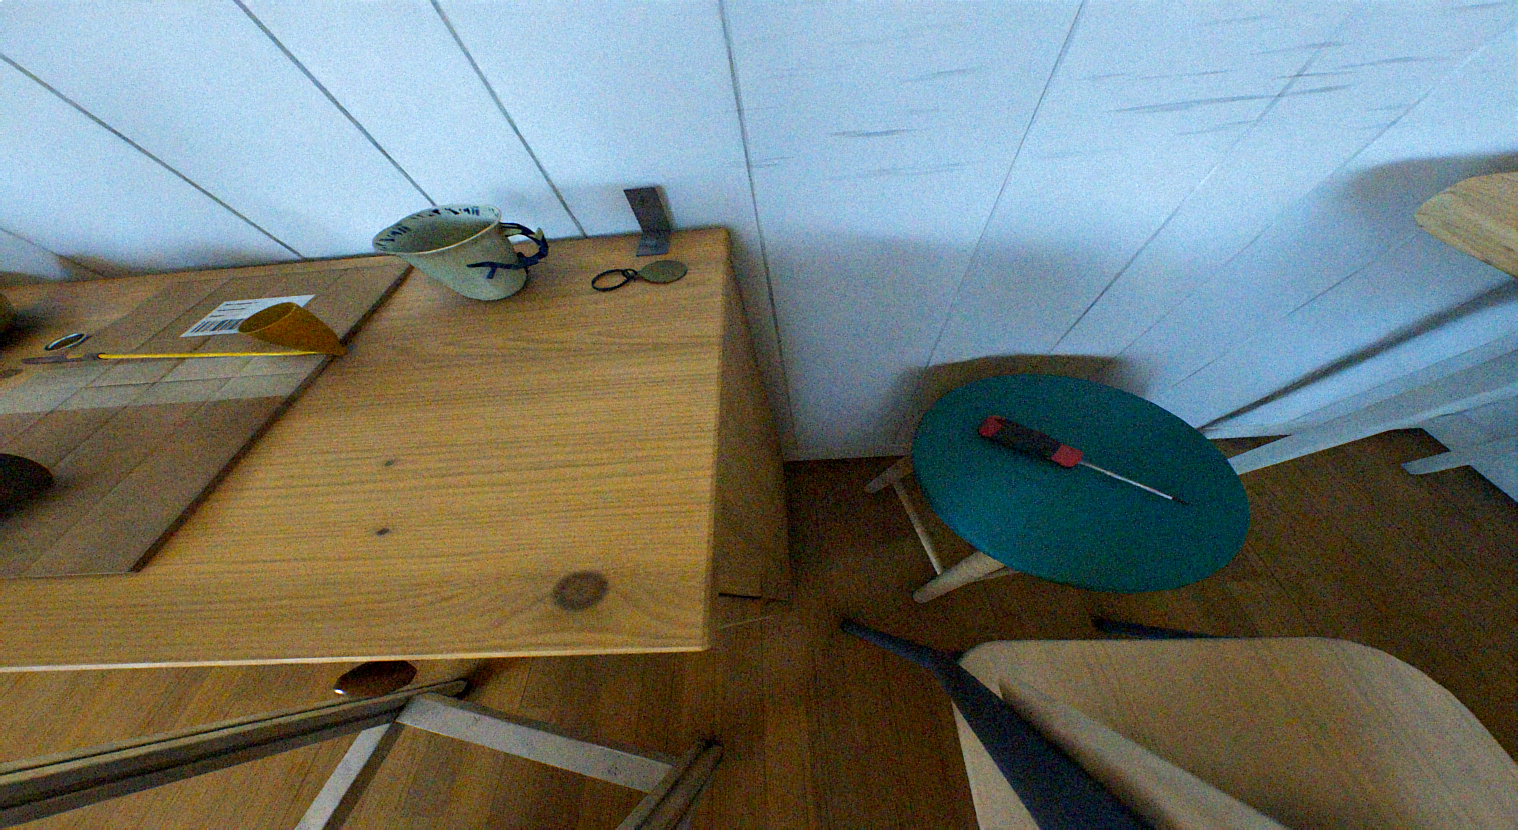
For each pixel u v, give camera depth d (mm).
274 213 347
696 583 171
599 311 295
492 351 276
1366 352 610
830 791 605
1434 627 672
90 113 277
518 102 278
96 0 226
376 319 310
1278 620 695
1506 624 667
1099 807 85
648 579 174
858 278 438
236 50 248
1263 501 821
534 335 283
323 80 263
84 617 182
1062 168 333
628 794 620
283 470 226
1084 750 105
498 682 726
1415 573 722
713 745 629
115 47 245
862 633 589
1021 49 260
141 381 279
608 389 245
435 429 236
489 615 169
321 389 265
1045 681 339
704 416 227
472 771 651
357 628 170
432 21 238
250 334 239
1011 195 353
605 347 270
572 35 246
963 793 593
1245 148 322
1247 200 365
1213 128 308
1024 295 471
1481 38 262
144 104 272
